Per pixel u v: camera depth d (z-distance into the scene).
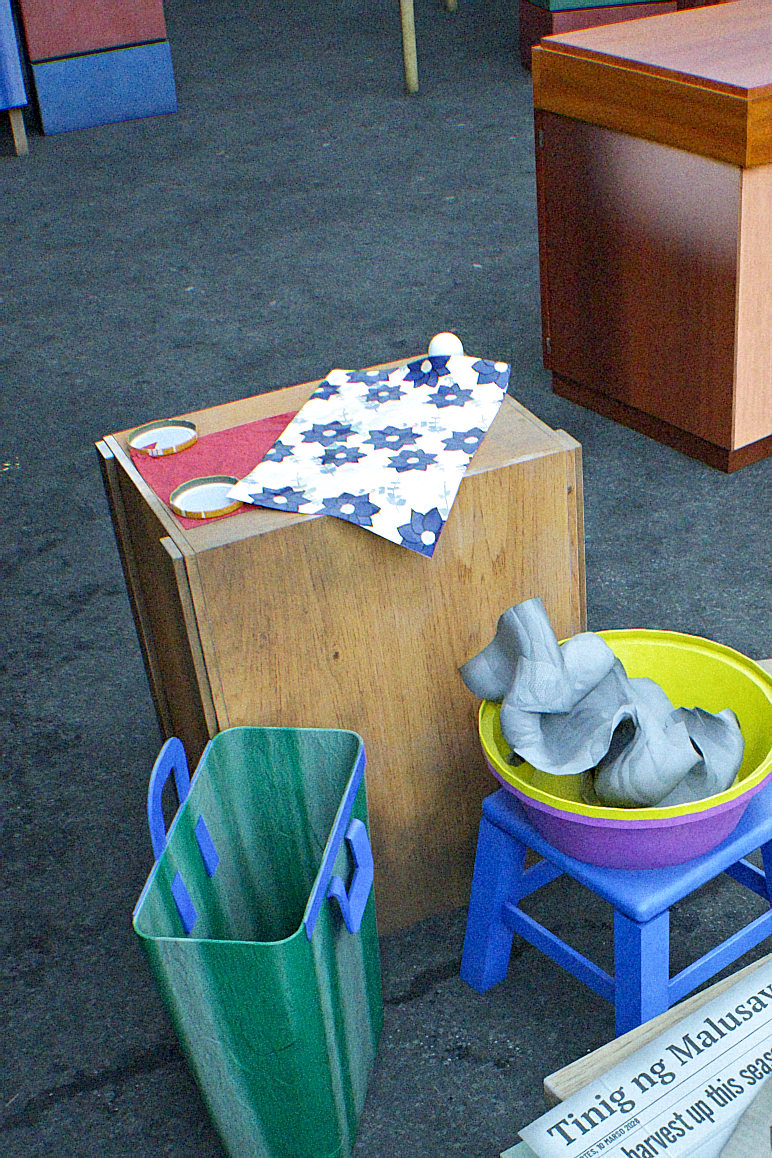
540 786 1.819
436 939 2.083
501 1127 1.849
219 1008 1.542
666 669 1.873
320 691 1.804
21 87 4.697
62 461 3.129
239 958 1.487
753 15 2.970
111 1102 1.872
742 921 2.108
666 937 1.748
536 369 3.414
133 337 3.611
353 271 3.894
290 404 1.879
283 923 1.901
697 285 2.835
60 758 2.379
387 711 1.872
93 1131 1.839
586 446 3.130
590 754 1.645
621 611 2.671
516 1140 1.835
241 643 1.711
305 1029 1.569
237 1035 1.570
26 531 2.913
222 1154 1.816
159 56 5.024
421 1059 1.927
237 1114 1.666
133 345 3.574
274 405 1.878
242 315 3.690
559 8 5.133
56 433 3.230
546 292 3.157
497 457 1.764
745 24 2.903
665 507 2.941
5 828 2.255
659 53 2.709
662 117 2.681
